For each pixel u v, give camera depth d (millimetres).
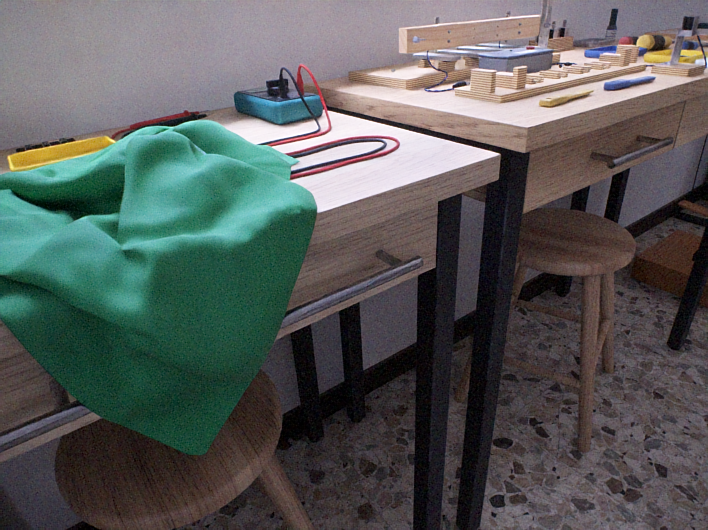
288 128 636
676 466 1037
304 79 853
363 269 480
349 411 1190
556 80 685
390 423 1193
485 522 955
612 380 1277
